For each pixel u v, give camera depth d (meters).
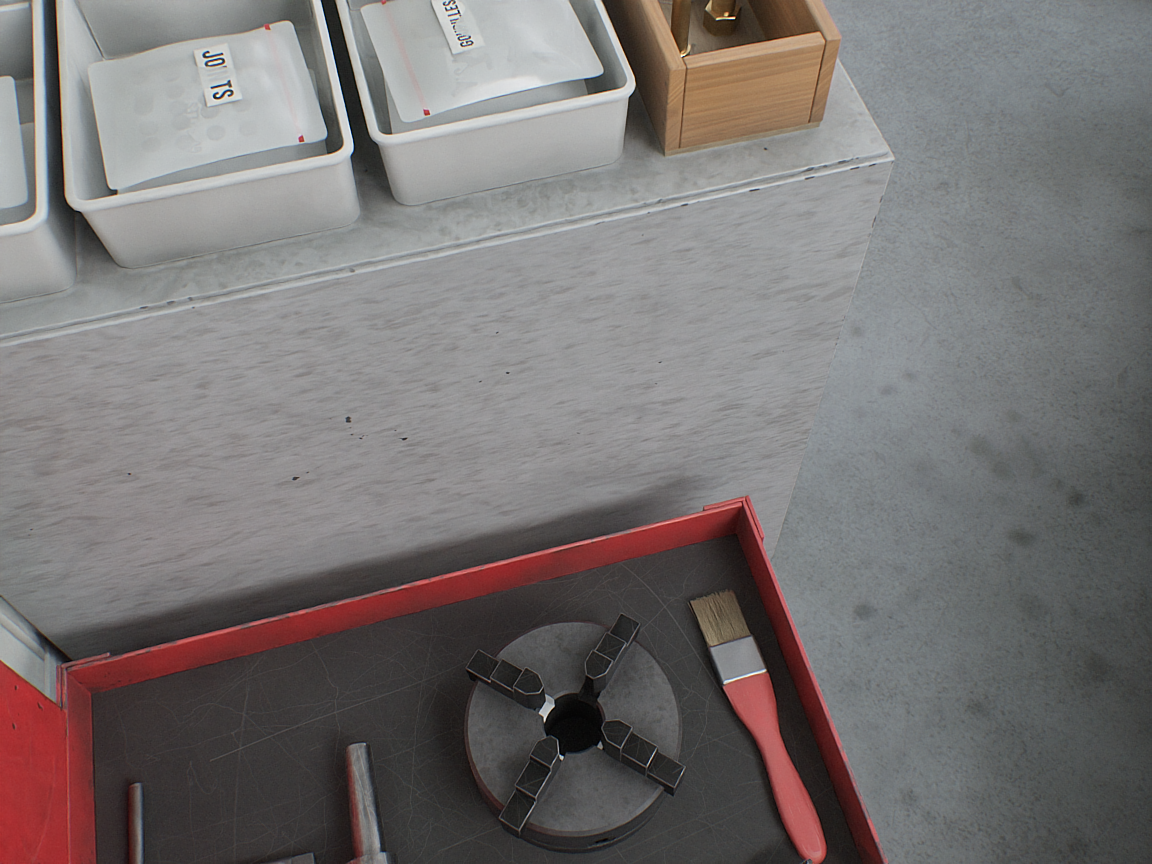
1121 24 2.557
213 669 0.919
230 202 0.644
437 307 0.720
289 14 0.771
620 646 0.834
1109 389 2.046
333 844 0.845
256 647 0.919
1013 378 2.063
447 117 0.692
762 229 0.740
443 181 0.682
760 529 0.920
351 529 0.928
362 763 0.843
